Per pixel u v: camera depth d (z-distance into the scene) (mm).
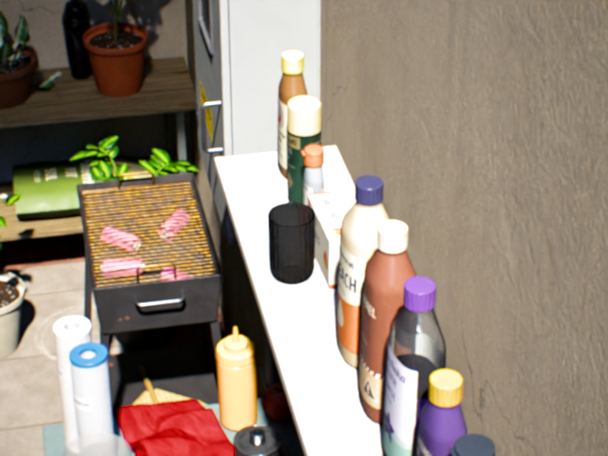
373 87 2164
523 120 1525
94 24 4417
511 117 1562
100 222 3655
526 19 1483
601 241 1349
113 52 4182
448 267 1868
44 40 4412
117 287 3239
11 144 4565
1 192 4553
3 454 3845
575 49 1361
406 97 1983
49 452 2632
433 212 1910
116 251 3374
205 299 3309
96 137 4611
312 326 2044
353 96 2302
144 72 4421
